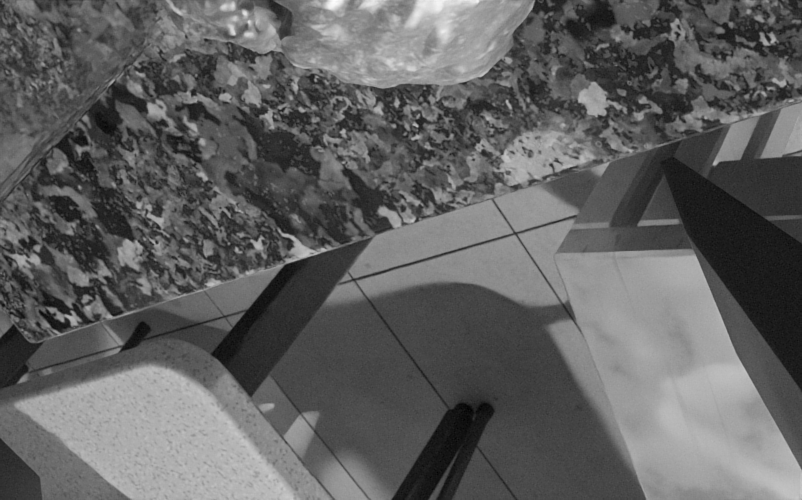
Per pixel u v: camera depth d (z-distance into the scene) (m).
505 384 1.878
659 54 0.346
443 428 1.911
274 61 0.414
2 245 0.556
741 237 0.117
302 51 0.304
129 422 0.918
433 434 1.914
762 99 0.340
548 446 1.921
